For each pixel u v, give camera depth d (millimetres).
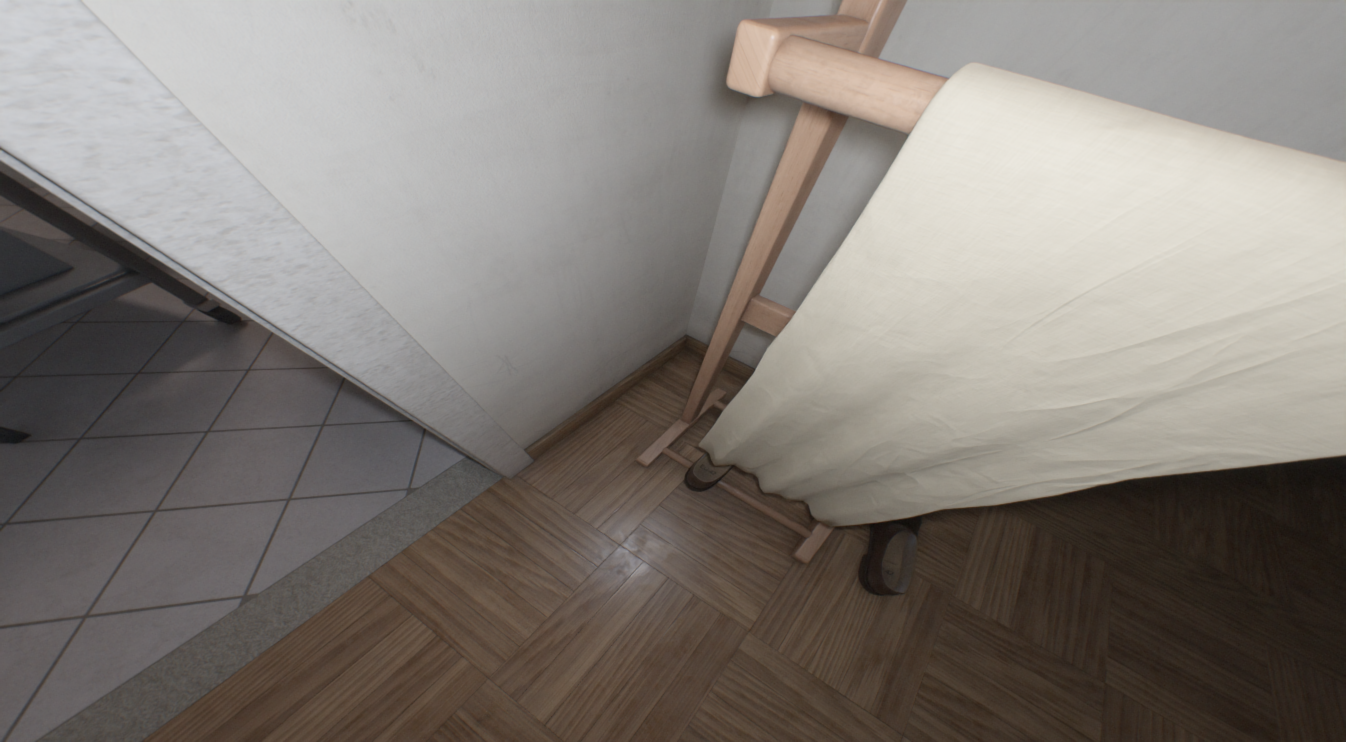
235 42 180
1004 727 644
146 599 602
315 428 807
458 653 611
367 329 318
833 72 167
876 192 188
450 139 277
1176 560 878
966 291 201
